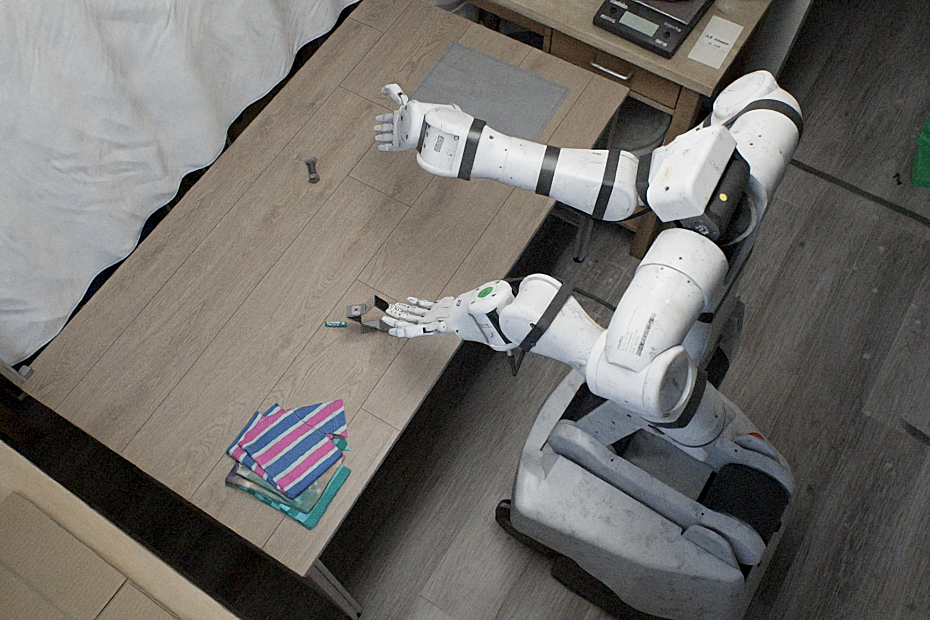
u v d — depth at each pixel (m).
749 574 1.814
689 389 1.052
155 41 1.517
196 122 1.713
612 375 1.030
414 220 1.738
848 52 2.908
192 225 1.745
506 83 1.906
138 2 1.441
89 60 1.400
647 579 1.808
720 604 1.832
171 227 1.744
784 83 2.850
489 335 1.320
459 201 1.758
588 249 2.559
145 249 1.719
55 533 1.299
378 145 1.832
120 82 1.488
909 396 2.313
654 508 1.824
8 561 1.280
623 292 2.486
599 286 2.498
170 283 1.680
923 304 2.445
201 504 1.468
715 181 1.027
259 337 1.619
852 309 2.443
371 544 2.157
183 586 1.265
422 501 2.206
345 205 1.760
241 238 1.727
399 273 1.680
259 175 1.801
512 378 2.365
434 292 1.657
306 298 1.657
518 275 2.521
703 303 1.043
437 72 1.927
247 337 1.620
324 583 1.600
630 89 2.002
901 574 2.093
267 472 1.459
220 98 1.787
